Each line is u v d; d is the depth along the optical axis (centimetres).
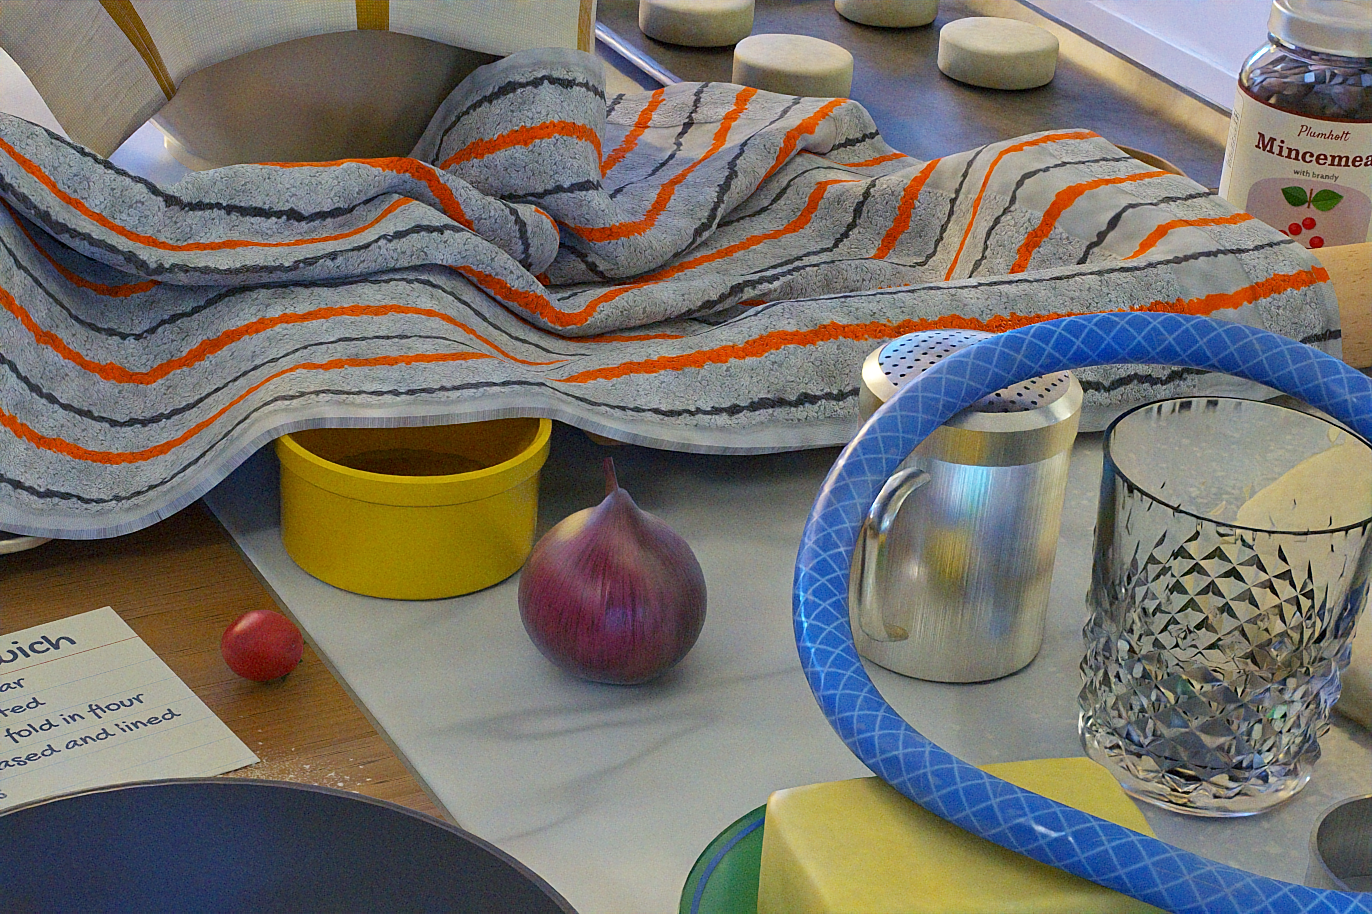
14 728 79.8
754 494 96.3
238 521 91.8
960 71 135.7
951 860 69.1
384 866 71.3
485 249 99.3
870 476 78.9
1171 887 67.2
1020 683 86.4
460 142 109.2
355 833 71.4
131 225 95.1
